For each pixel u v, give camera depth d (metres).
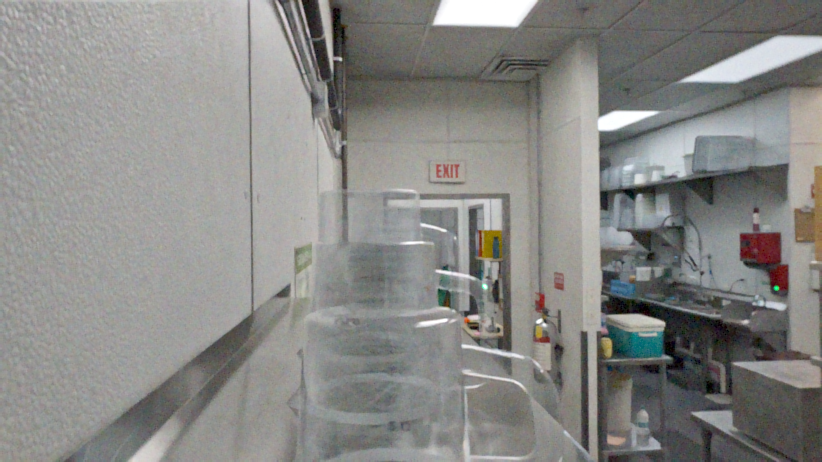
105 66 0.329
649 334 3.806
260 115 0.846
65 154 0.283
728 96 5.582
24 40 0.250
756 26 3.614
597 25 3.563
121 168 0.350
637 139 7.891
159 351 0.412
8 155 0.237
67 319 0.284
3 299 0.233
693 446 4.480
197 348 0.507
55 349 0.272
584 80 3.728
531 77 4.668
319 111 1.773
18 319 0.243
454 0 3.128
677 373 6.438
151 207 0.399
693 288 6.571
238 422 0.409
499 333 5.498
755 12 3.375
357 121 4.709
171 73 0.445
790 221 5.108
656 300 6.705
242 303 0.702
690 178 5.951
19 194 0.245
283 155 1.097
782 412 2.188
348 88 4.701
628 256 8.195
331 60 3.118
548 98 4.365
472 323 5.886
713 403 5.572
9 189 0.238
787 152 5.134
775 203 5.289
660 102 5.827
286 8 1.036
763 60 4.348
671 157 7.038
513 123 4.846
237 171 0.682
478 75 4.707
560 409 4.179
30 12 0.255
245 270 0.723
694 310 6.361
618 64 4.429
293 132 1.269
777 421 2.214
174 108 0.452
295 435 0.382
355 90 4.707
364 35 3.700
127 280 0.357
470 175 4.807
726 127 5.980
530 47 3.983
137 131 0.376
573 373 3.914
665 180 6.436
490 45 3.933
